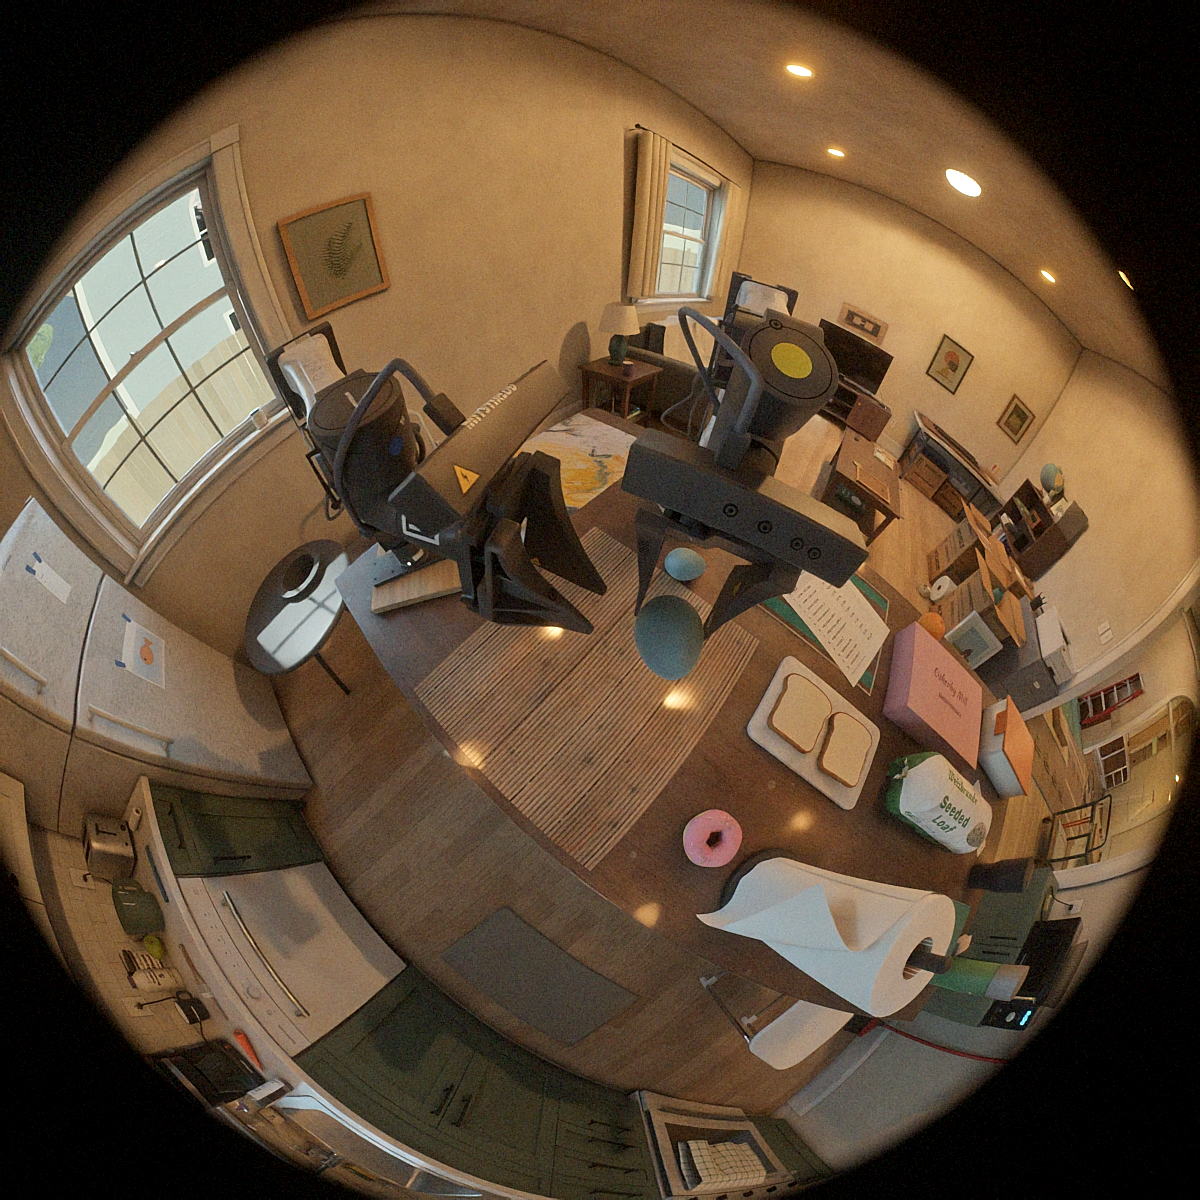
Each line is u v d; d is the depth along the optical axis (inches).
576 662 19.61
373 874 35.55
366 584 22.82
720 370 7.64
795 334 4.32
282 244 14.11
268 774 31.97
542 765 16.46
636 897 12.43
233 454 29.48
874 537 65.59
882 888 5.01
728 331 7.09
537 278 51.41
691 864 13.24
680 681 18.84
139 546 20.55
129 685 12.77
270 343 24.63
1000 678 33.30
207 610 37.08
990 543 45.63
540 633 20.62
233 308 16.47
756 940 9.99
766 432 6.18
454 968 27.41
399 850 38.67
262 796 30.80
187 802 15.68
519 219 36.47
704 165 38.06
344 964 16.89
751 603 8.25
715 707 17.90
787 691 17.23
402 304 37.48
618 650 19.97
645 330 79.02
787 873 9.79
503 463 4.97
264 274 15.59
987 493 62.11
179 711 20.61
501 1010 23.24
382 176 14.69
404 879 35.95
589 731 17.45
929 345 55.50
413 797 43.87
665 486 5.36
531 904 35.48
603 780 16.00
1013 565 38.97
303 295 23.09
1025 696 25.84
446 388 57.76
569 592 22.16
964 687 13.83
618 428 33.16
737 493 4.81
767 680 18.61
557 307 61.38
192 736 20.84
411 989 19.88
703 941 10.52
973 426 59.17
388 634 20.58
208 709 27.18
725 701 18.09
